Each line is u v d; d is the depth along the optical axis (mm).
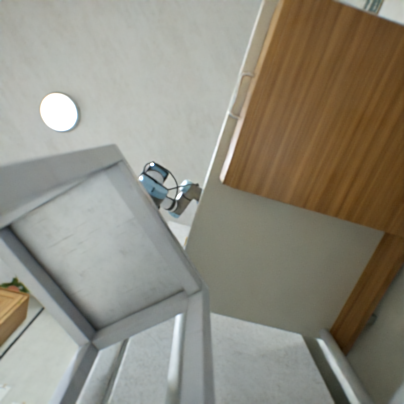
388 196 585
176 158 2237
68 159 311
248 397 635
